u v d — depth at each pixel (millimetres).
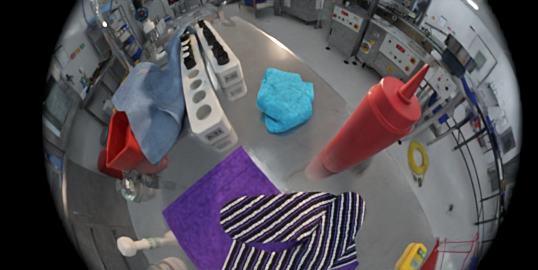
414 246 126
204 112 237
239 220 176
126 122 237
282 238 164
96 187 294
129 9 1256
